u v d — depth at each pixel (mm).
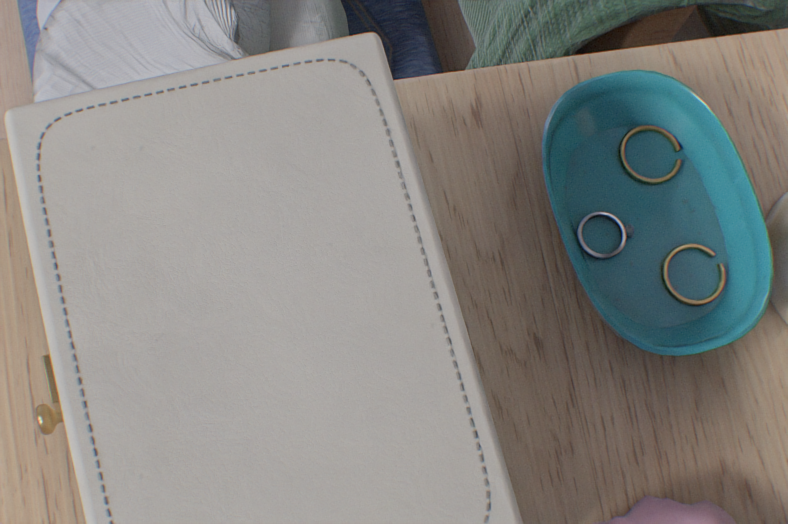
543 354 606
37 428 583
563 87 646
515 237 622
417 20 1134
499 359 604
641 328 605
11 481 575
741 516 589
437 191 627
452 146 634
